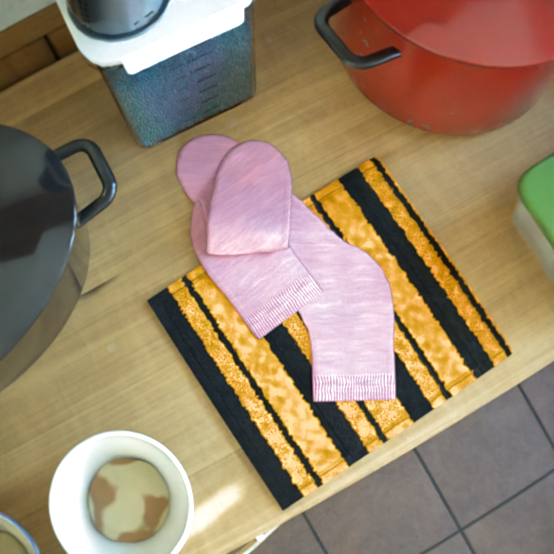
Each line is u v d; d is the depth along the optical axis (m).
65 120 0.698
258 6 0.726
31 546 0.562
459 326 0.653
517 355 0.652
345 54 0.574
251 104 0.702
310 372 0.644
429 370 0.645
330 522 1.385
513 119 0.683
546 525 1.383
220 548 0.616
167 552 0.572
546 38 0.543
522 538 1.378
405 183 0.686
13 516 0.619
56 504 0.576
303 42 0.717
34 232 0.554
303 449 0.630
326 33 0.578
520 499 1.394
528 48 0.543
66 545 0.563
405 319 0.654
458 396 0.644
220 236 0.650
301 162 0.689
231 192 0.672
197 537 0.617
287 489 0.623
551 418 1.428
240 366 0.645
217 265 0.661
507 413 1.430
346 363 0.644
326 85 0.707
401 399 0.639
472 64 0.547
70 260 0.579
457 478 1.403
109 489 0.596
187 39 0.527
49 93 0.705
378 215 0.675
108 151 0.691
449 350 0.649
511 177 0.688
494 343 0.650
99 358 0.650
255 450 0.630
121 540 0.594
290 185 0.680
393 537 1.379
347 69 0.694
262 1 0.727
